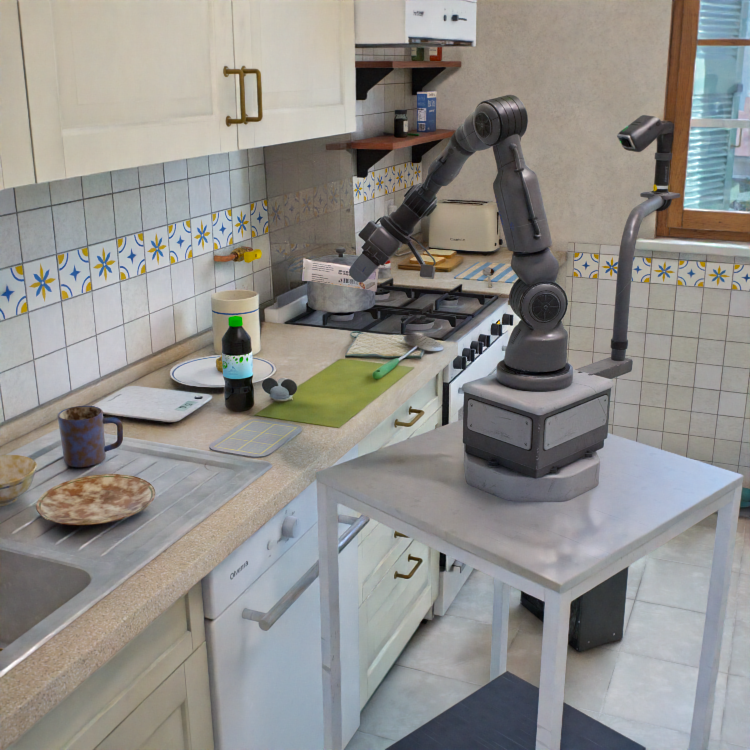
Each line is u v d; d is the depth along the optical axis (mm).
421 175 3914
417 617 2637
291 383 2091
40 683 1147
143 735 1430
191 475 1741
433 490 1632
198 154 1833
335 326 2765
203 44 1808
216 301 2390
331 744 1870
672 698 2529
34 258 1909
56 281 1977
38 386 1964
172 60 1721
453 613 2937
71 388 2061
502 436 1582
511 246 1560
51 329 1981
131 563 1421
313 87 2243
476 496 1608
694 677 2615
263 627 1627
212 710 1623
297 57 2154
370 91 3344
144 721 1428
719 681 2596
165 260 2328
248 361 2019
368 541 2217
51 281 1963
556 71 3593
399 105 3608
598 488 1635
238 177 2597
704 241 3563
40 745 1222
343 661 2125
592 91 3564
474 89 3733
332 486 1681
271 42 2039
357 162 3301
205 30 1814
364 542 2194
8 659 1186
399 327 2737
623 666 2668
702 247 3501
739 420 3697
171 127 1741
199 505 1608
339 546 1875
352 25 2397
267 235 2784
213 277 2540
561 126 3645
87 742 1302
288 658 1853
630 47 3467
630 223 1704
